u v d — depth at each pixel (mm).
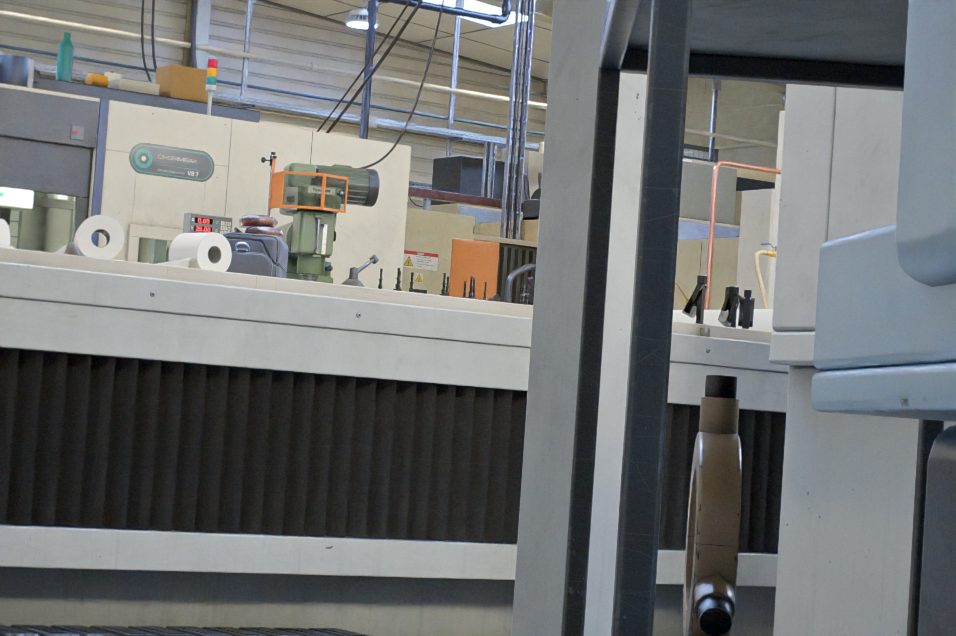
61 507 3725
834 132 4086
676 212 1249
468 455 4137
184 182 12989
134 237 12786
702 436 1971
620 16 1962
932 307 561
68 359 3745
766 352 4517
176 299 3786
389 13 22626
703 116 23068
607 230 2230
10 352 3655
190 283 3801
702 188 16639
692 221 16550
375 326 4005
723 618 1858
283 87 22897
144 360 3809
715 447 1951
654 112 1252
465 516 4129
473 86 24199
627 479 1241
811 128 4137
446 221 17313
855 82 2235
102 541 3719
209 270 3850
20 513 3667
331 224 12102
